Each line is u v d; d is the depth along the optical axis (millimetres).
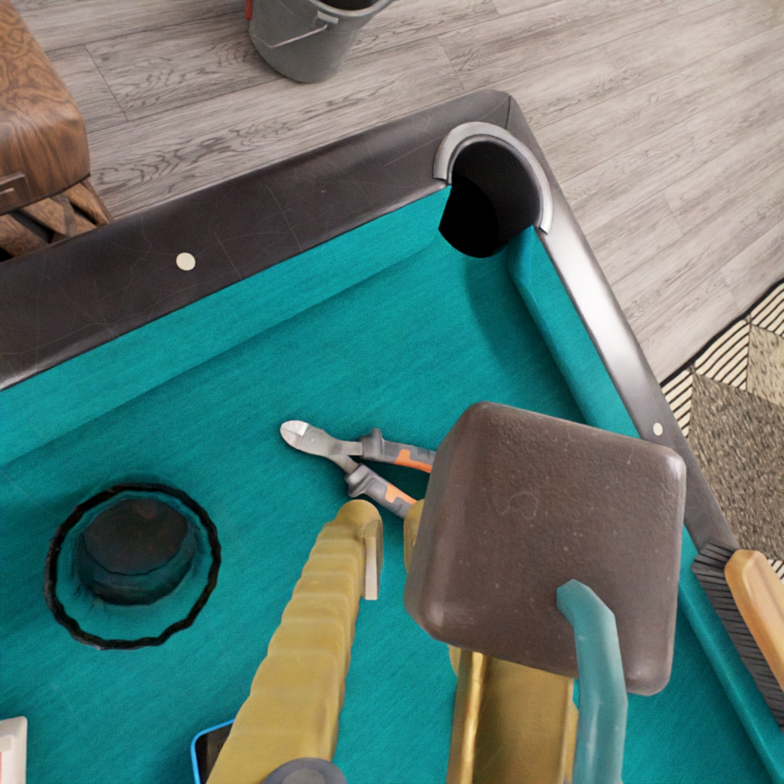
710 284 1950
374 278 513
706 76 2114
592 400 558
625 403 577
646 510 51
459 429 54
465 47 1600
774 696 597
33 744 357
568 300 561
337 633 177
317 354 479
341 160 472
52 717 364
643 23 1986
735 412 1900
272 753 121
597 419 560
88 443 395
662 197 1899
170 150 1191
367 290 509
